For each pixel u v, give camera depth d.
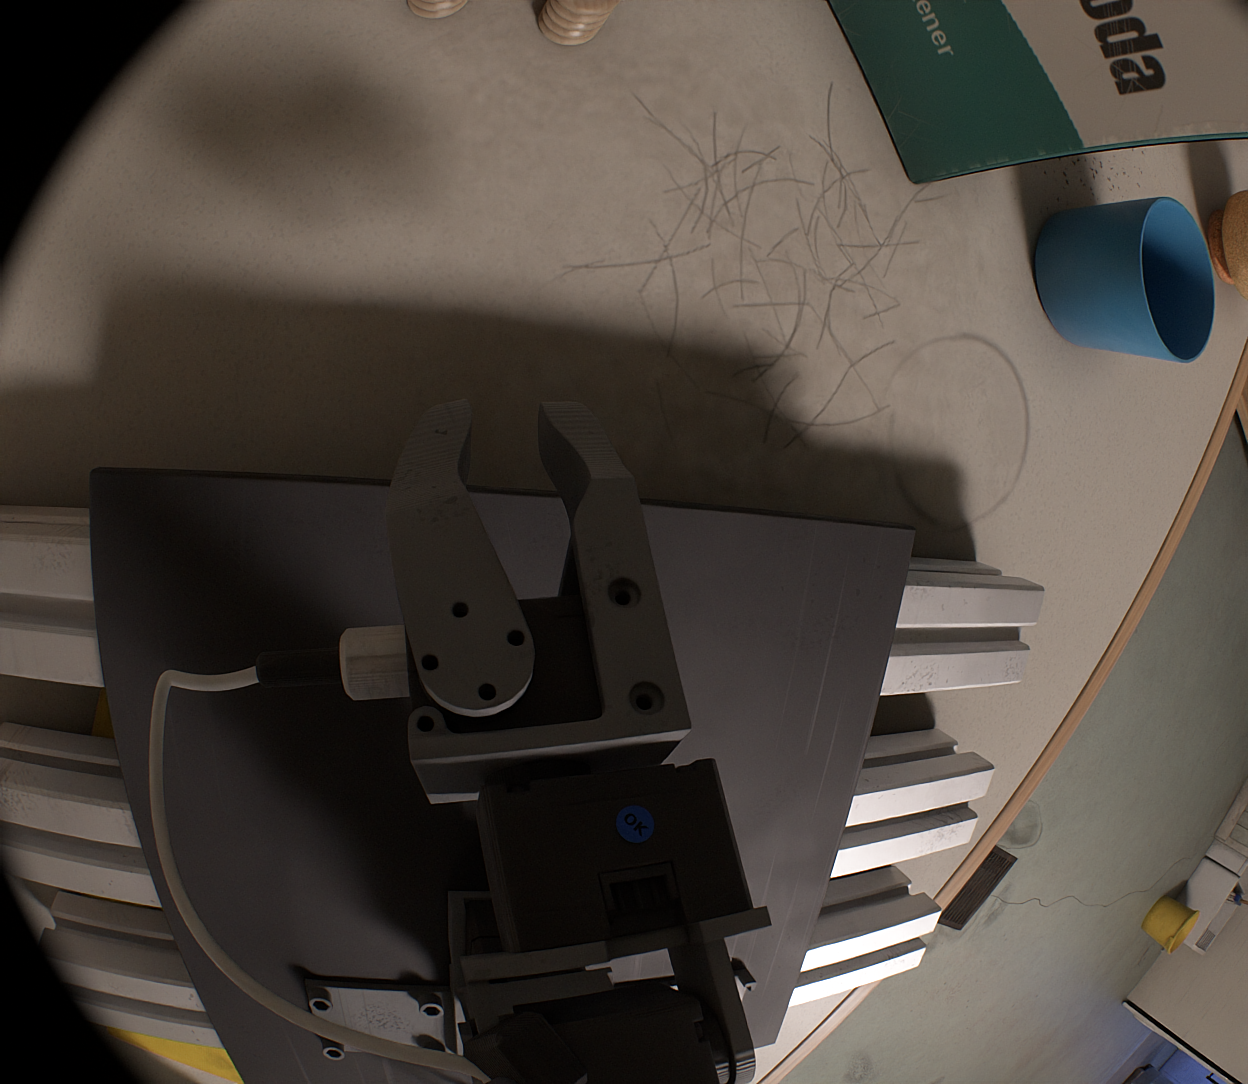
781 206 0.215
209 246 0.144
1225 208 0.301
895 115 0.213
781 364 0.230
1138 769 2.234
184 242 0.139
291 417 0.170
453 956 0.172
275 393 0.166
